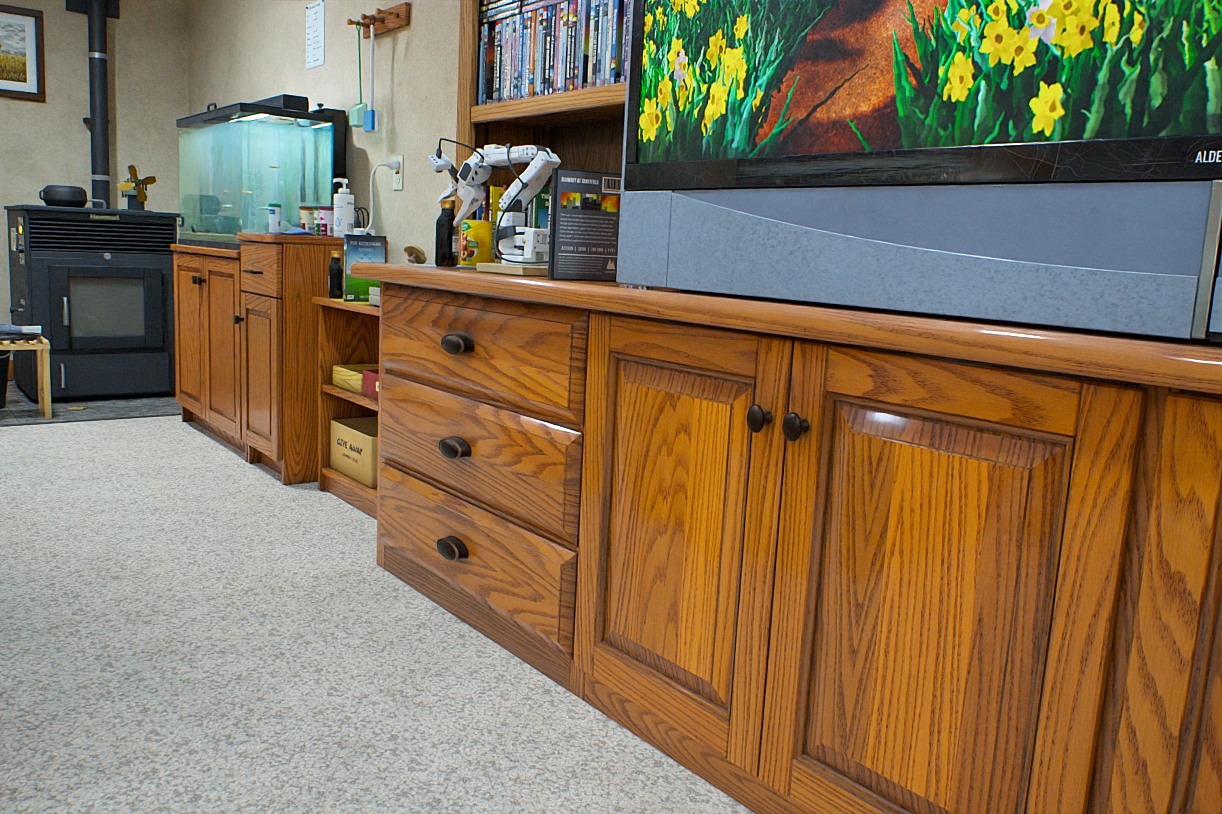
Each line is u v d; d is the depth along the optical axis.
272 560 2.322
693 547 1.410
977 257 1.036
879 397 1.139
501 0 2.164
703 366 1.371
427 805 1.348
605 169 2.283
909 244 1.106
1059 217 0.967
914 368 1.100
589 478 1.599
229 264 3.247
